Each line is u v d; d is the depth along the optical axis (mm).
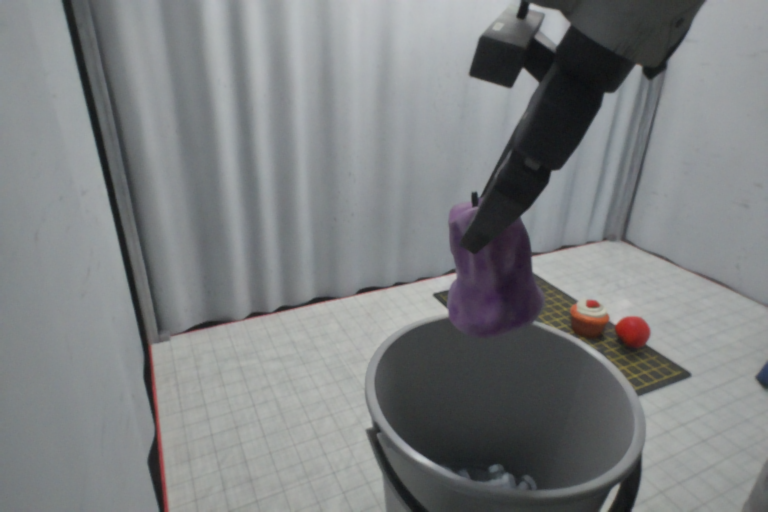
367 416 811
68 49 685
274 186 994
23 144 320
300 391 861
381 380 567
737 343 1021
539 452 660
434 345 640
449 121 1090
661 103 1323
